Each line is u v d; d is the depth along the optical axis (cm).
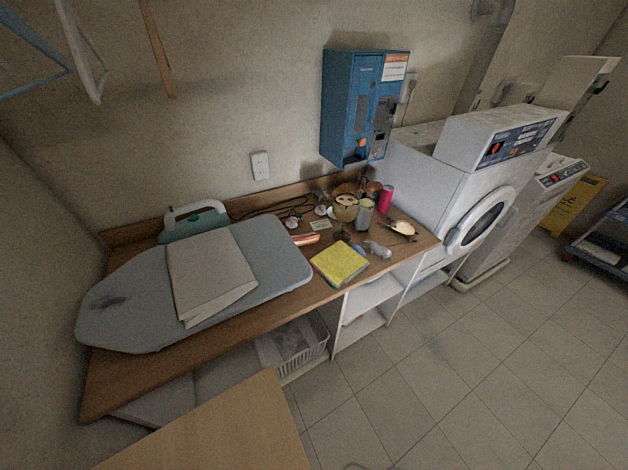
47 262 57.6
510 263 195.5
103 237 82.3
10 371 41.2
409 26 92.6
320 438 108.8
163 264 68.4
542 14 125.6
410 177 100.3
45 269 56.2
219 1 62.2
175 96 32.7
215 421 44.7
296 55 78.9
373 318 146.9
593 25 155.5
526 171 103.1
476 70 108.6
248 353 129.6
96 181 72.8
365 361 134.6
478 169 77.9
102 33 55.9
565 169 126.1
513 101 145.7
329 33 79.8
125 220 83.9
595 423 115.5
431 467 102.3
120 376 54.5
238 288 60.7
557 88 87.6
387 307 141.4
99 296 59.9
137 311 56.9
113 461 40.5
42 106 58.2
